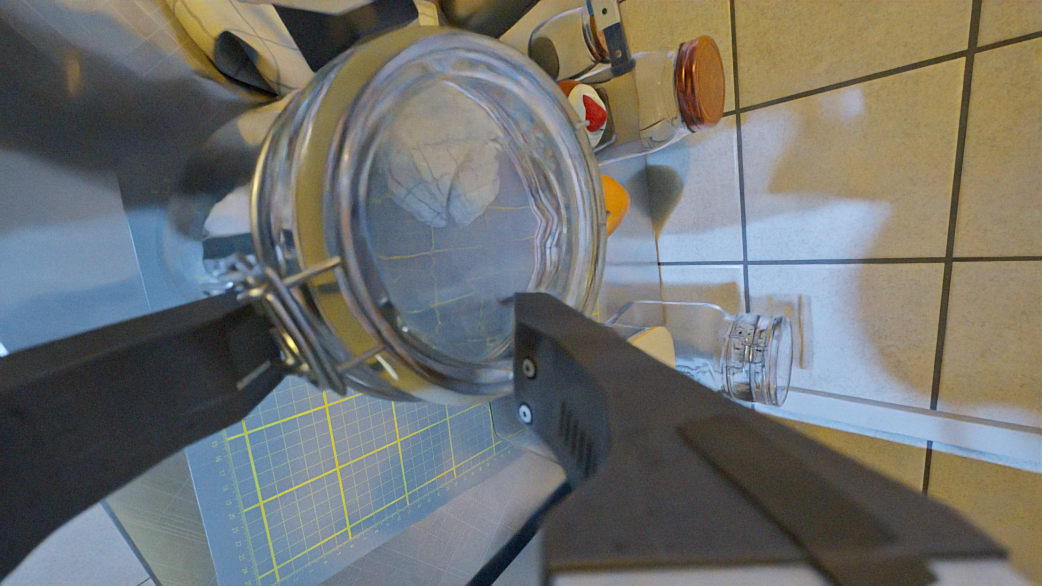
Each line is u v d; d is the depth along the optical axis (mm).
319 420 291
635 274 607
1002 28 361
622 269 580
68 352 68
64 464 65
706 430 51
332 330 88
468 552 404
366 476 319
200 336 82
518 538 456
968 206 414
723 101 435
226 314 87
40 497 62
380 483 328
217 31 215
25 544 60
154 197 222
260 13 244
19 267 192
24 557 60
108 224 212
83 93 203
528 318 89
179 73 228
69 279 203
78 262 205
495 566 433
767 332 424
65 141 199
